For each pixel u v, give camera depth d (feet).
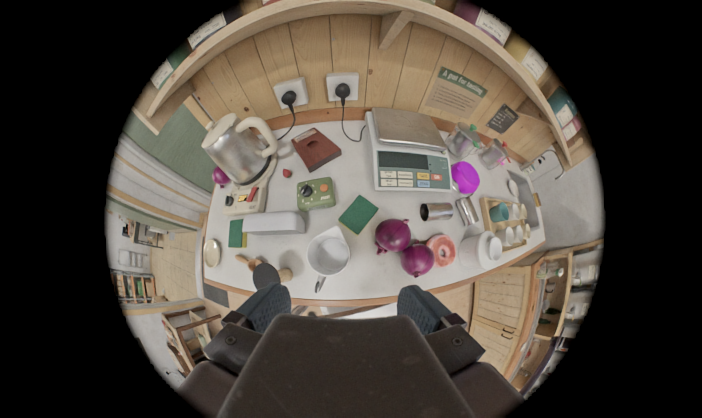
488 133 1.197
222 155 0.668
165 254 3.251
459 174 1.085
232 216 1.075
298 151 1.153
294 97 0.836
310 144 1.230
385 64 0.683
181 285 3.021
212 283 0.887
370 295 0.955
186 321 1.691
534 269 1.249
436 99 0.971
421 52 0.487
